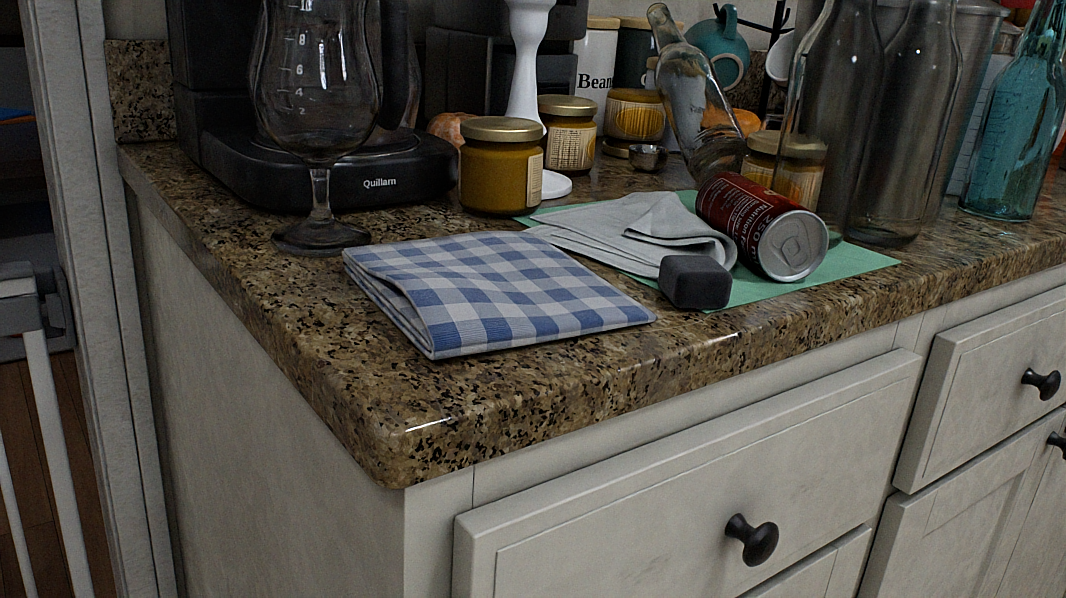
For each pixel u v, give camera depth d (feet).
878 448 1.997
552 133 2.569
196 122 2.265
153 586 3.316
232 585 2.508
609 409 1.391
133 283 2.817
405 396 1.224
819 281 1.857
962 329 2.161
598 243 1.958
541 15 2.253
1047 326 2.449
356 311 1.507
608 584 1.478
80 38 2.482
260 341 1.553
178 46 2.285
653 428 1.507
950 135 2.280
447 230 2.014
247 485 2.083
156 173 2.315
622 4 3.743
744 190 1.939
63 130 2.539
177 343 2.565
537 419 1.289
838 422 1.810
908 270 1.995
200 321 2.215
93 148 2.610
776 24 3.571
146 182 2.272
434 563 1.279
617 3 3.724
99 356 2.857
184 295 2.338
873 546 2.386
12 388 6.723
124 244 2.752
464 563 1.257
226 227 1.908
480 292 1.450
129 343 2.883
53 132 2.549
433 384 1.266
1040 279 2.463
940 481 2.418
